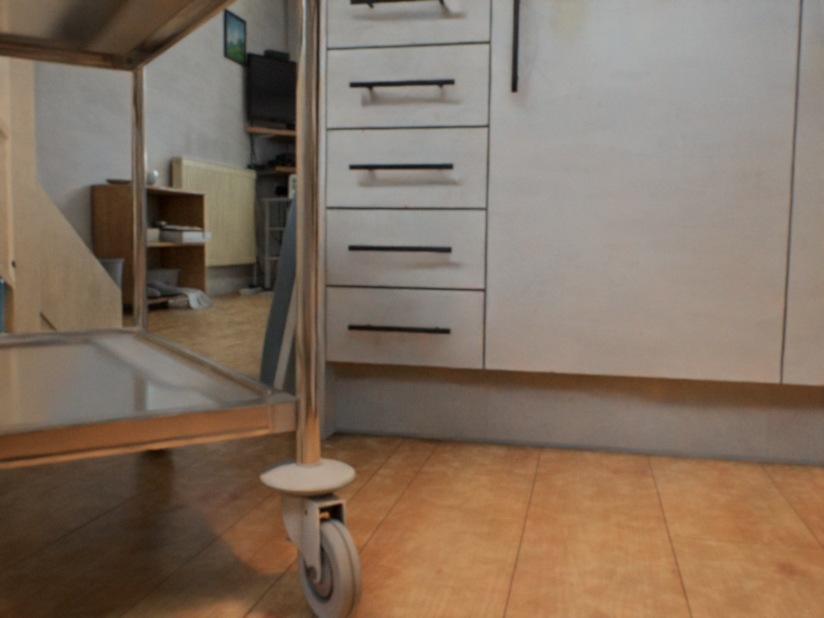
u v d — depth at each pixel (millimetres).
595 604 818
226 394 876
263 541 976
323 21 1393
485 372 1450
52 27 1120
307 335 782
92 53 1305
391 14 1364
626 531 1025
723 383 1357
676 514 1090
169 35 1159
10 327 1893
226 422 758
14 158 1862
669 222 1292
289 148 5919
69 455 681
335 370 1514
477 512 1090
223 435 758
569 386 1418
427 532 1014
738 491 1192
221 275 4921
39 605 796
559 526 1040
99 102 3629
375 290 1416
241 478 1227
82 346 1219
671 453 1387
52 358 1100
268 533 1002
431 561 923
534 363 1363
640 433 1397
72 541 963
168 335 2922
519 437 1447
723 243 1276
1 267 1835
